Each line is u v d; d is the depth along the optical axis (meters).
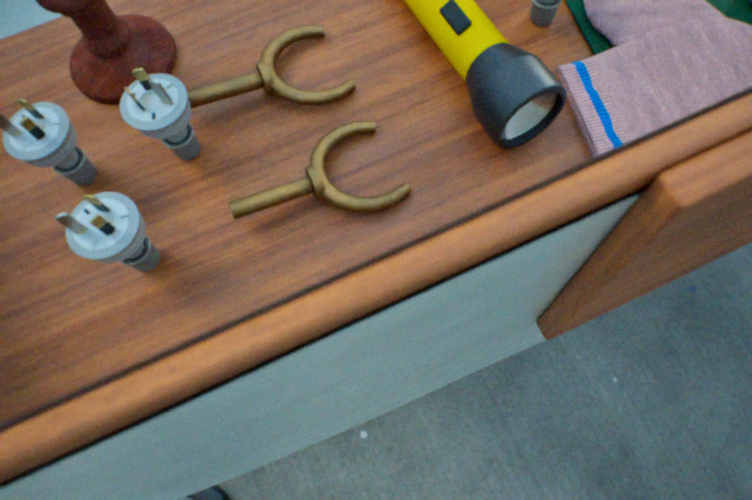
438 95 0.386
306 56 0.402
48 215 0.365
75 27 0.420
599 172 0.192
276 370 0.203
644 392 0.925
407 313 0.216
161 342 0.332
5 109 0.396
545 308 0.361
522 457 0.897
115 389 0.172
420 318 0.233
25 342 0.335
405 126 0.378
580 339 0.960
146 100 0.328
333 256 0.347
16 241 0.359
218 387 0.189
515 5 0.411
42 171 0.377
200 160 0.375
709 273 0.993
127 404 0.171
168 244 0.354
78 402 0.172
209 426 0.233
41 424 0.169
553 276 0.279
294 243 0.351
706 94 0.351
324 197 0.349
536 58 0.338
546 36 0.400
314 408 0.307
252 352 0.176
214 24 0.416
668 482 0.875
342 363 0.242
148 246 0.332
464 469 0.894
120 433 0.186
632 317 0.970
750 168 0.193
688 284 0.987
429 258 0.183
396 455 0.905
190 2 0.424
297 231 0.354
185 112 0.331
